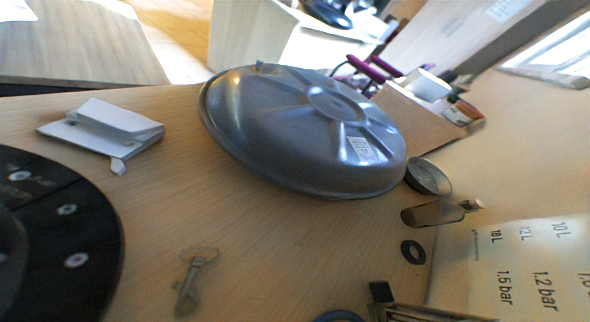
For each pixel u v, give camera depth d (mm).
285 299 164
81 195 142
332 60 1889
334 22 1118
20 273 111
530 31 1903
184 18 1984
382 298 181
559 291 155
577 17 1272
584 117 330
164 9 1932
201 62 1587
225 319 141
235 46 1299
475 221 281
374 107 344
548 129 367
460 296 203
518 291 172
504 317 162
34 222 123
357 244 230
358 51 1980
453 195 376
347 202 269
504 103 672
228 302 148
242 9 1116
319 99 267
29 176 137
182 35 1745
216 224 181
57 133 168
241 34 1218
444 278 233
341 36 1610
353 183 207
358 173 206
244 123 187
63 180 143
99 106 185
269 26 1085
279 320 153
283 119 204
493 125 560
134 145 189
